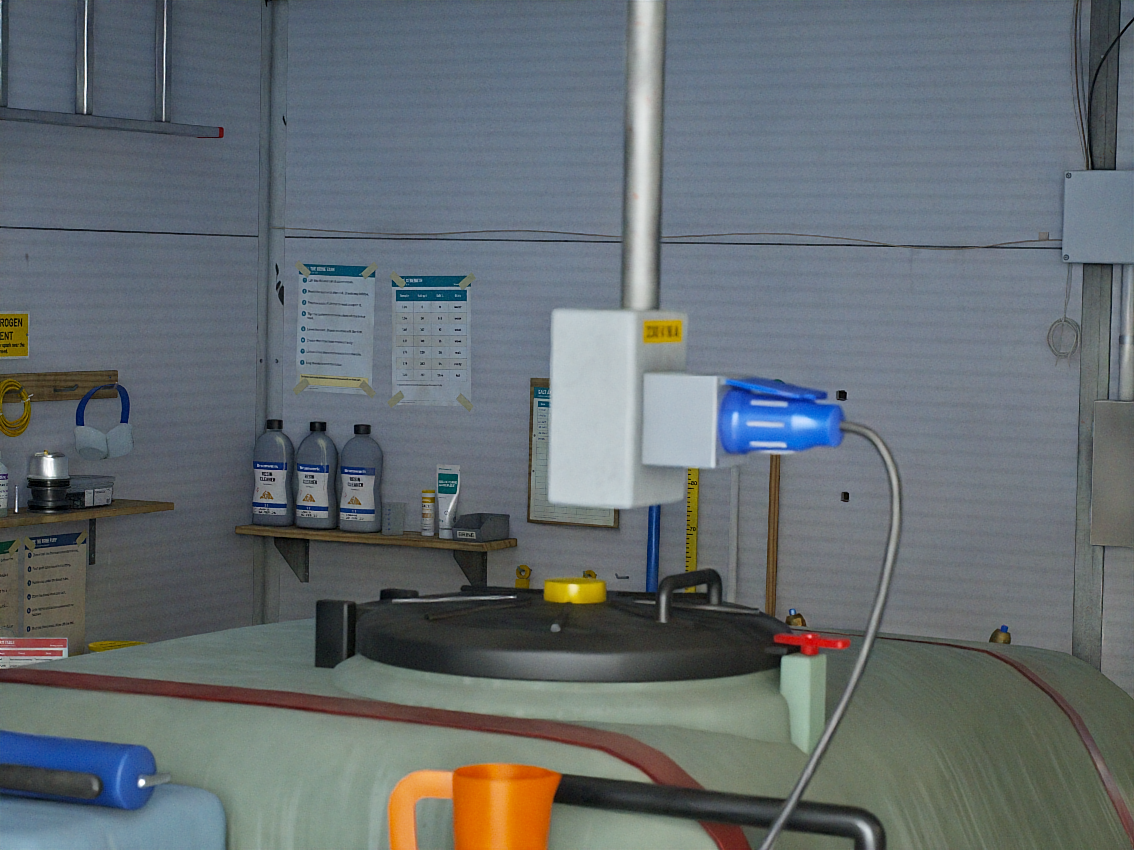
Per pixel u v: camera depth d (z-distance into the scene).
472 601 2.973
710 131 6.294
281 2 6.796
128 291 6.360
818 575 6.213
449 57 6.591
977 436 6.034
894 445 6.121
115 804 2.554
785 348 6.230
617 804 2.551
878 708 3.068
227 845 2.732
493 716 2.719
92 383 6.233
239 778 2.736
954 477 6.061
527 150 6.506
